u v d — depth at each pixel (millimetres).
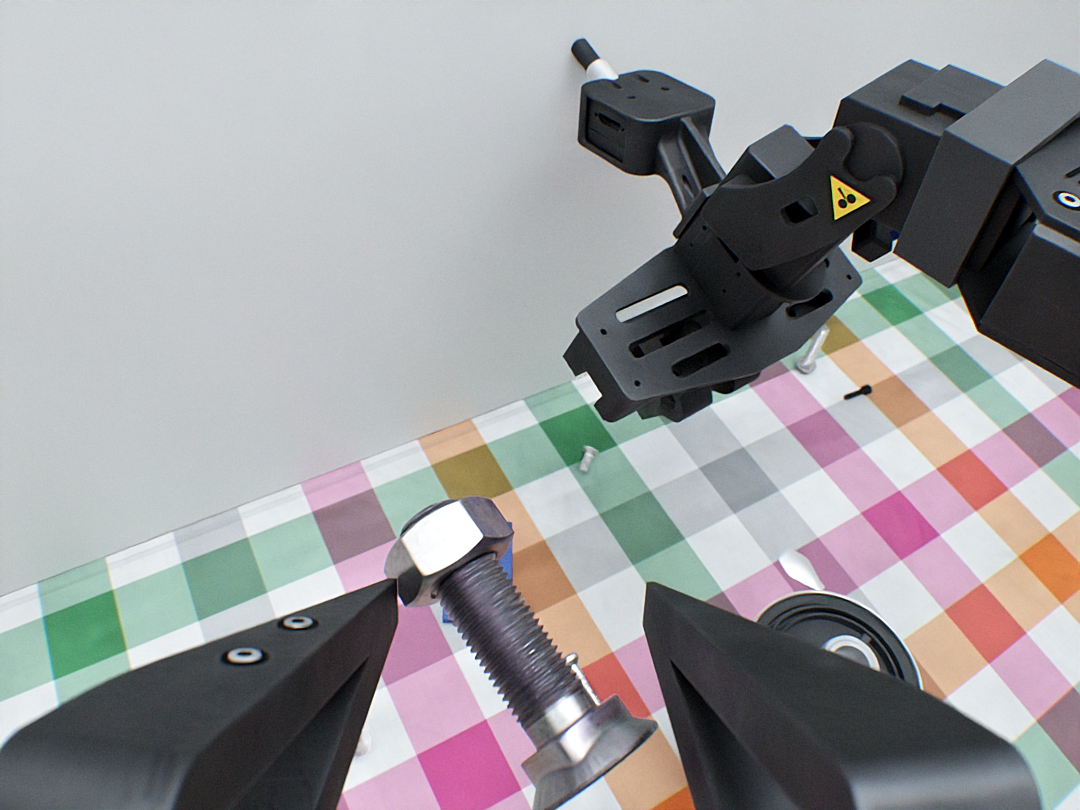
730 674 97
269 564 429
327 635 104
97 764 64
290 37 264
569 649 415
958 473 520
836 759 69
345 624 109
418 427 486
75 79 236
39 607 397
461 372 466
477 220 379
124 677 82
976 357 599
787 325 320
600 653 415
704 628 111
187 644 394
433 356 441
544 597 433
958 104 204
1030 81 200
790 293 280
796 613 311
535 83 334
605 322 291
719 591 446
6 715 359
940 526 490
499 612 132
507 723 386
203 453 401
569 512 471
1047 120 189
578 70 341
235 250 319
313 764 105
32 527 373
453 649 409
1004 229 198
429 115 319
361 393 432
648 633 139
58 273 283
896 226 222
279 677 87
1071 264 168
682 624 117
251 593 417
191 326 336
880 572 464
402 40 287
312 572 429
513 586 138
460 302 418
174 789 63
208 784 69
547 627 422
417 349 429
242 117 277
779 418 536
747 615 438
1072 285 171
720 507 484
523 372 501
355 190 328
